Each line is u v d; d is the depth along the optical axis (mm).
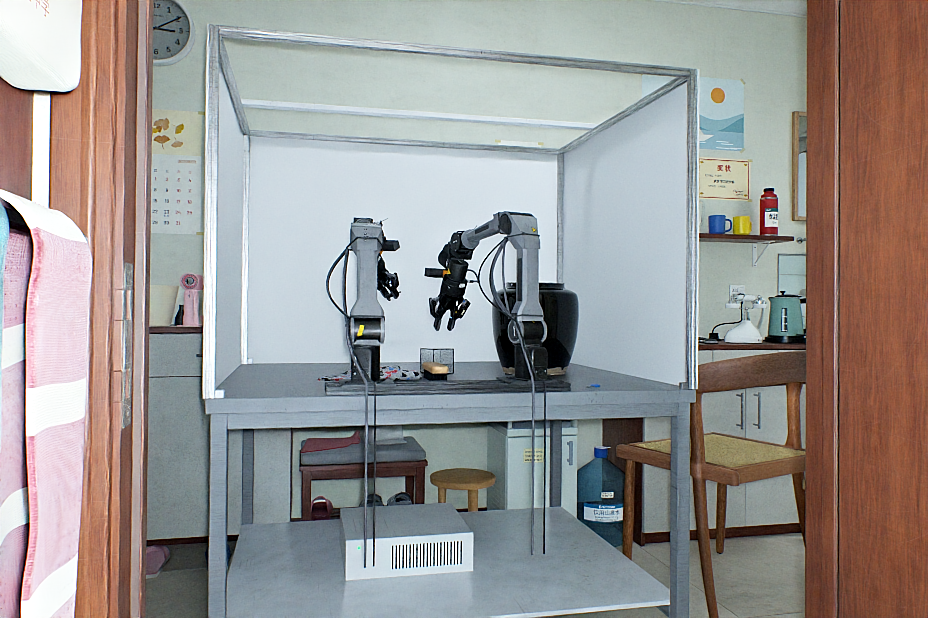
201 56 3010
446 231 2713
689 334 1844
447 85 3246
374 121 3170
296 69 3097
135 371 787
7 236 447
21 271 579
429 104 3226
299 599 1861
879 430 858
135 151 789
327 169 2615
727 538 3100
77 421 563
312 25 3114
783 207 3630
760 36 3609
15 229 507
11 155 653
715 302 3539
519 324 1776
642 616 2306
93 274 721
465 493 3248
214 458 1590
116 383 739
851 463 903
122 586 752
